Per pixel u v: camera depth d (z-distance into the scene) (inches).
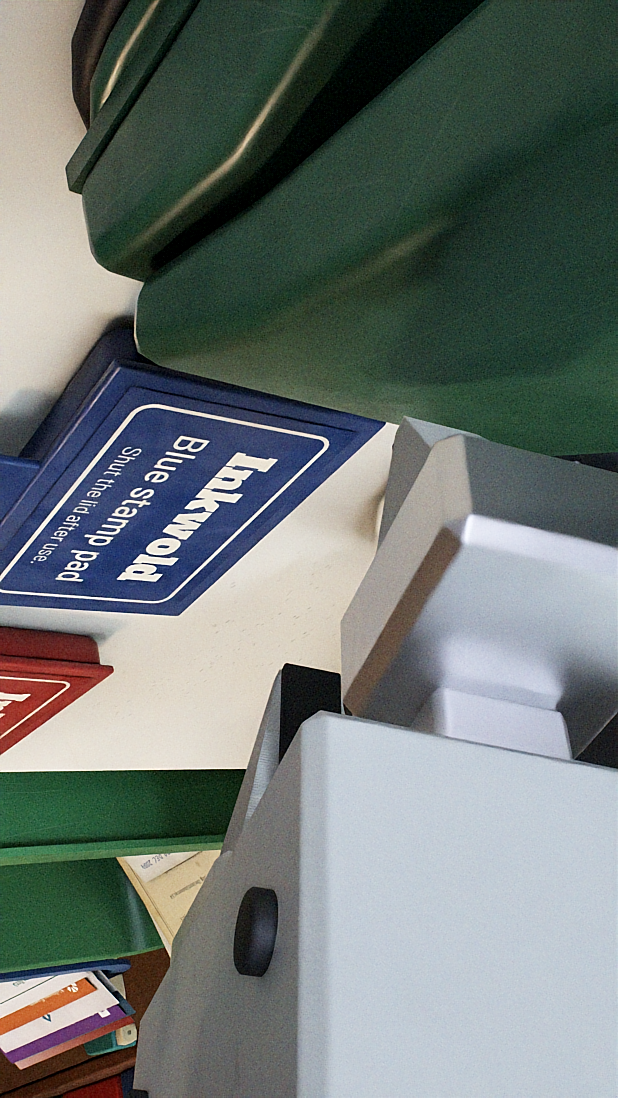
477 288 5.22
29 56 6.98
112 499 10.67
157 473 10.44
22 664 13.68
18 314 9.00
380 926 2.92
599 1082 2.83
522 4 4.34
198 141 5.80
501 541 3.18
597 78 4.00
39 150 7.63
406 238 4.81
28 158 7.66
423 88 4.74
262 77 5.44
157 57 6.31
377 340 5.77
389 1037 2.73
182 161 5.92
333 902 2.92
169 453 10.18
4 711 14.83
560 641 3.47
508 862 3.18
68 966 33.65
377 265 5.01
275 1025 2.93
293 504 11.59
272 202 5.55
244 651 16.49
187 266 6.14
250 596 14.80
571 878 3.21
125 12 6.38
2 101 7.22
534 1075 2.79
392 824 3.14
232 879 3.81
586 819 3.37
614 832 3.37
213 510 11.30
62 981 36.33
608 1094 2.81
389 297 5.27
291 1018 2.81
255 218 5.66
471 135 4.48
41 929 31.91
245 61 5.52
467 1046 2.78
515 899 3.11
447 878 3.08
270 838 3.42
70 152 7.70
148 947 33.38
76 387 9.65
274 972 3.05
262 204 5.65
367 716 3.77
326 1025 2.71
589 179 4.33
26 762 18.65
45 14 6.76
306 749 3.28
